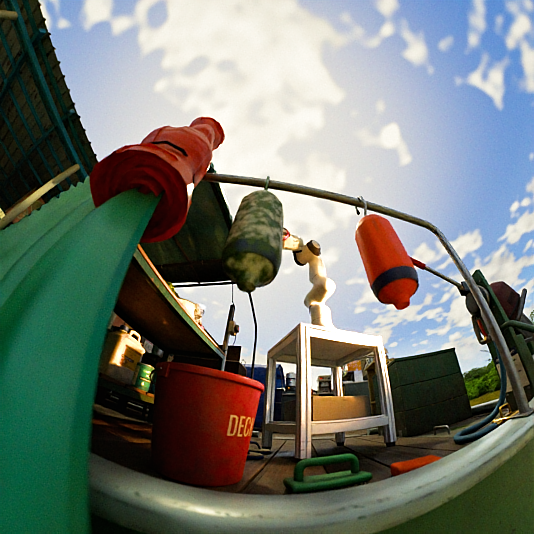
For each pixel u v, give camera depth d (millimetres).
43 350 67
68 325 89
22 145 1421
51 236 176
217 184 1055
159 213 323
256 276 300
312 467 417
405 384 890
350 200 553
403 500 101
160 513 76
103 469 101
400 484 134
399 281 321
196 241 1427
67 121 1280
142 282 665
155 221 331
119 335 698
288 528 85
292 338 829
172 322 900
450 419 690
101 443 253
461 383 802
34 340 66
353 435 1269
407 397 839
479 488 95
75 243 137
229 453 278
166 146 308
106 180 232
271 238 319
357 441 909
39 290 88
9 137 1247
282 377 3931
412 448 448
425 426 709
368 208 565
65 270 112
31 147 1507
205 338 978
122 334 714
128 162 244
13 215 915
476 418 577
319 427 552
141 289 701
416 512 88
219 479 239
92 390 72
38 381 55
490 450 125
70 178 1990
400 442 614
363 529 83
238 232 314
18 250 180
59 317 87
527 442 113
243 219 336
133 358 737
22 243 193
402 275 319
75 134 1445
